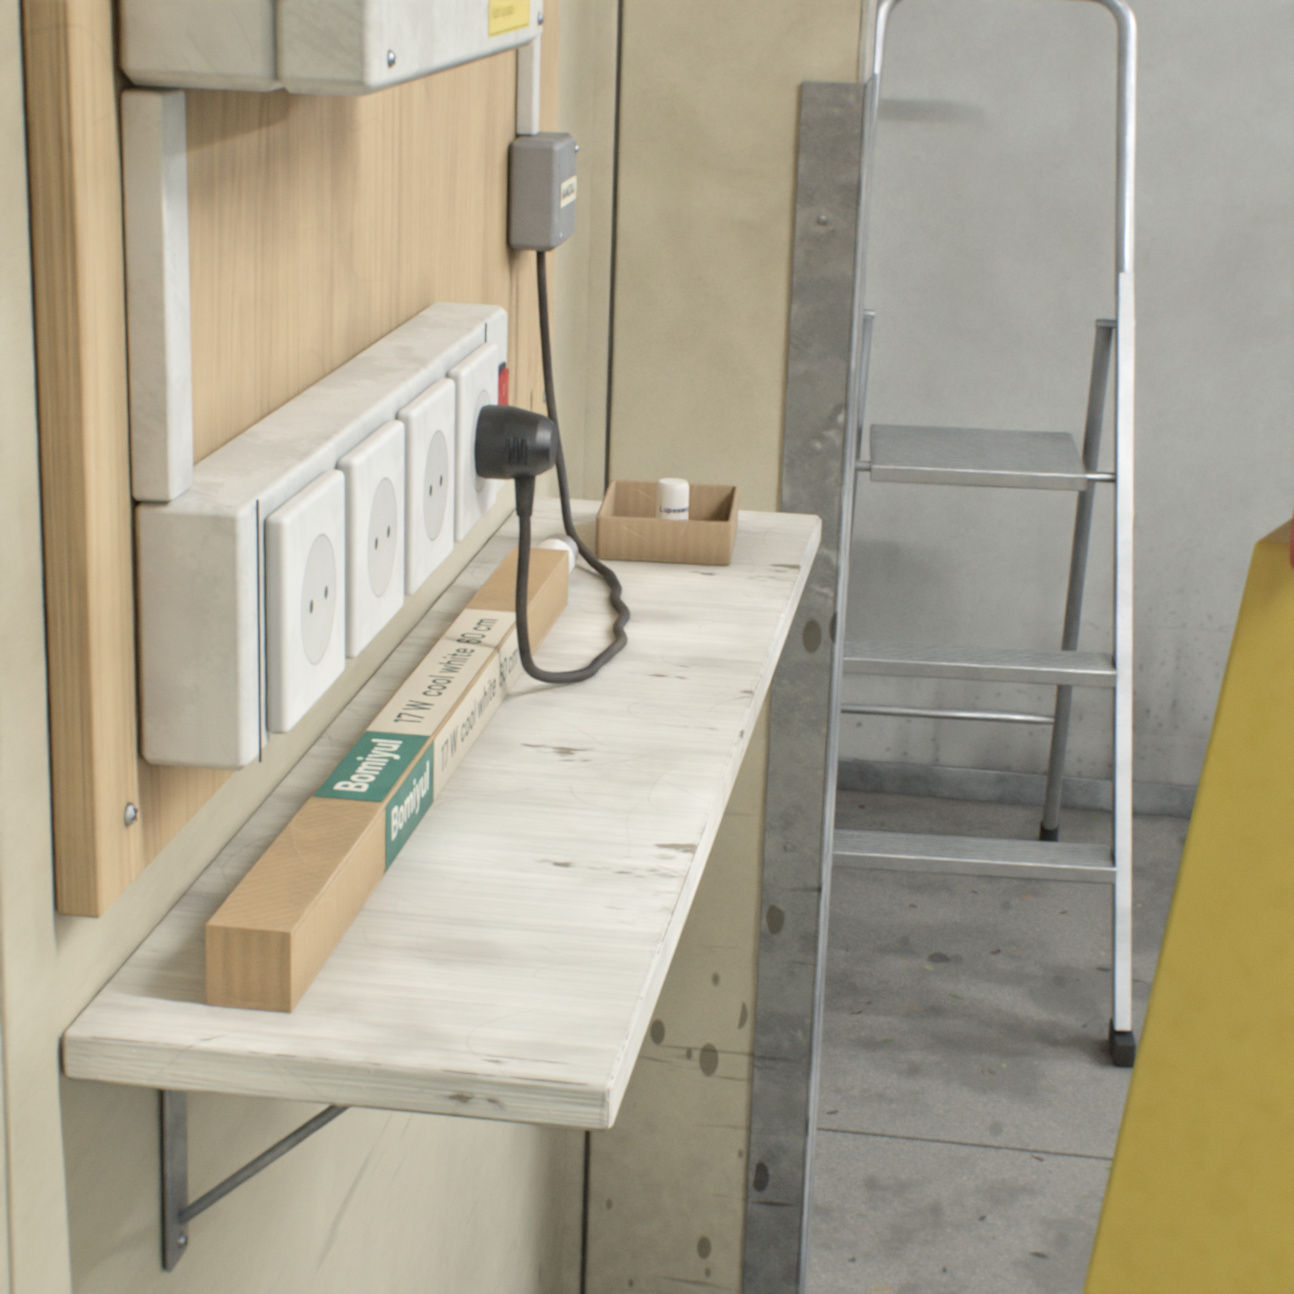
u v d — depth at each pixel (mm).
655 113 1949
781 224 1958
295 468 999
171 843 1069
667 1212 2204
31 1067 930
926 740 4132
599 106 1954
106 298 895
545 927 1059
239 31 875
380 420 1117
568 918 1068
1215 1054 1545
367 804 1095
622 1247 2220
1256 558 1492
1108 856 3274
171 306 914
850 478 2065
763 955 2121
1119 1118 3092
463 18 993
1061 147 3845
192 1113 1127
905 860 3257
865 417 4002
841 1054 3233
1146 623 4024
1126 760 3251
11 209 854
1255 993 1528
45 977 937
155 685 951
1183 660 4032
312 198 1141
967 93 3845
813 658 2044
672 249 1975
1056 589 4031
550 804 1198
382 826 1095
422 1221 1631
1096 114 3825
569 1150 2202
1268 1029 1527
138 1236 1067
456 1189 1734
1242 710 1508
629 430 2019
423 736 1181
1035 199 3872
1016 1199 2894
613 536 1618
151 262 907
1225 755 1517
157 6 877
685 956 2136
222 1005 976
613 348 2004
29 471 885
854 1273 2730
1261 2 3748
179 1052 947
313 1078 941
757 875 2107
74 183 862
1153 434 3942
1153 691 4053
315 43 872
